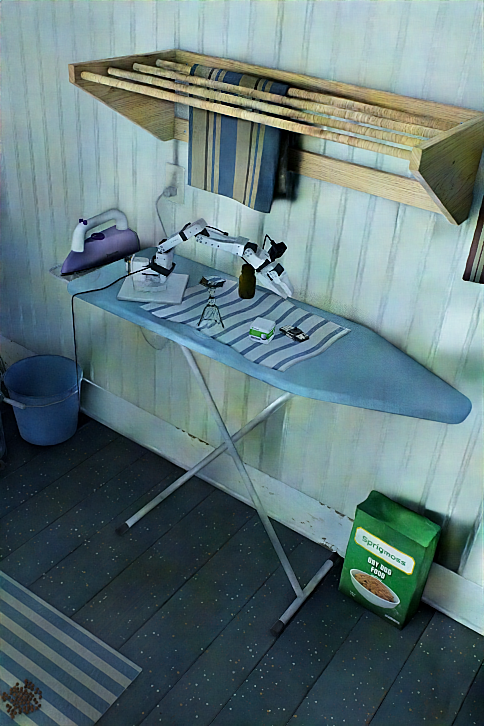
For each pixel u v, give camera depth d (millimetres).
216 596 2194
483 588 2089
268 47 1779
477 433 1885
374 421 2072
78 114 2262
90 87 1724
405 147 1678
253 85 1722
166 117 1988
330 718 1887
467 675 2022
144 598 2170
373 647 2079
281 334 1825
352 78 1684
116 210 2139
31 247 2698
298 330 1802
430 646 2095
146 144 2147
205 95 1611
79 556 2290
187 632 2079
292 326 1863
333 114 1545
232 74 1755
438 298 1789
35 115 2382
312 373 1682
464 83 1541
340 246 1895
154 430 2697
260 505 2123
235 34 1818
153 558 2304
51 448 2724
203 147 1887
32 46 2258
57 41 2186
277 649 2051
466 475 1961
